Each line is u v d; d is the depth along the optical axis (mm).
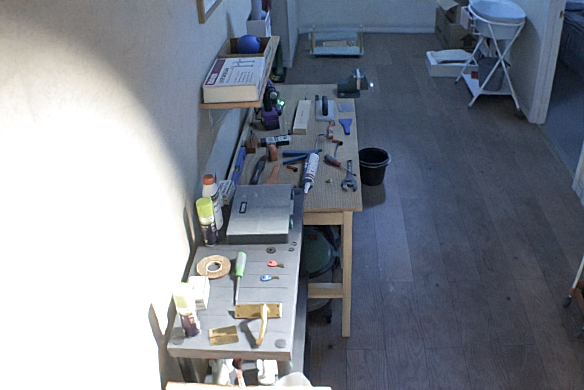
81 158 984
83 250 989
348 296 2440
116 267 1148
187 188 1736
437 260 3047
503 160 3950
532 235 3190
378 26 6614
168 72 1521
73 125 948
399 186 3703
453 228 3288
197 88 1854
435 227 3304
